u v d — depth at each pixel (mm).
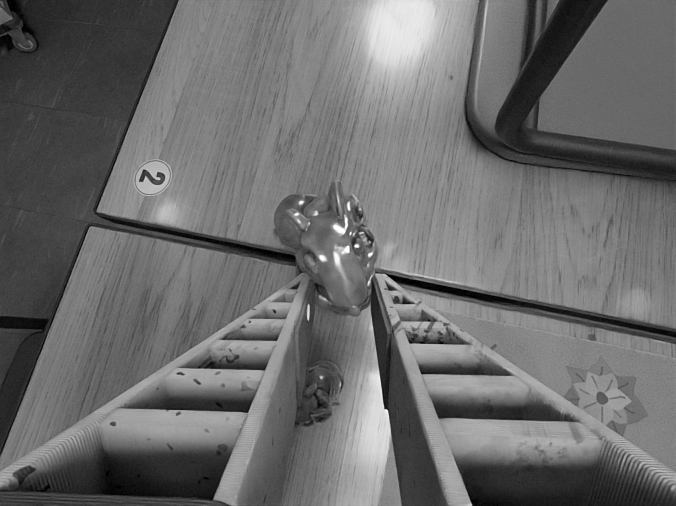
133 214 352
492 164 337
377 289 112
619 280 303
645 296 298
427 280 314
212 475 53
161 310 325
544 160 321
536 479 50
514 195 328
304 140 359
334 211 104
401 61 374
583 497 51
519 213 324
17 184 1229
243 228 340
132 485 54
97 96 1298
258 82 380
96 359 318
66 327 328
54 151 1252
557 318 298
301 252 124
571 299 302
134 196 357
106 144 1244
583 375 286
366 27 388
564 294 303
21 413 311
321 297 148
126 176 363
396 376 74
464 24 380
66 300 334
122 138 375
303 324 93
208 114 375
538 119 327
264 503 52
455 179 336
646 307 296
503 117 274
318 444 288
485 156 340
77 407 309
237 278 328
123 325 324
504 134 291
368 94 367
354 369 300
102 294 333
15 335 1094
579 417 51
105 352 319
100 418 51
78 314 330
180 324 321
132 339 320
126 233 348
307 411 215
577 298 301
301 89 374
